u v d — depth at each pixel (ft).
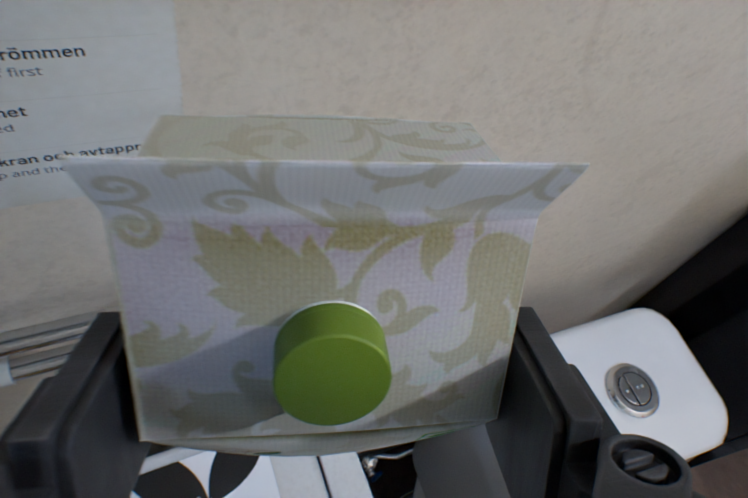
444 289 0.358
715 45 1.610
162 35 0.970
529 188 0.309
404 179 0.290
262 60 1.085
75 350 0.374
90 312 1.428
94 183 0.278
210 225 0.321
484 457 2.751
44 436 0.308
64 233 1.283
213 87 1.096
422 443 3.302
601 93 1.596
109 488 0.372
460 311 0.369
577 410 0.339
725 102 1.906
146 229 0.321
